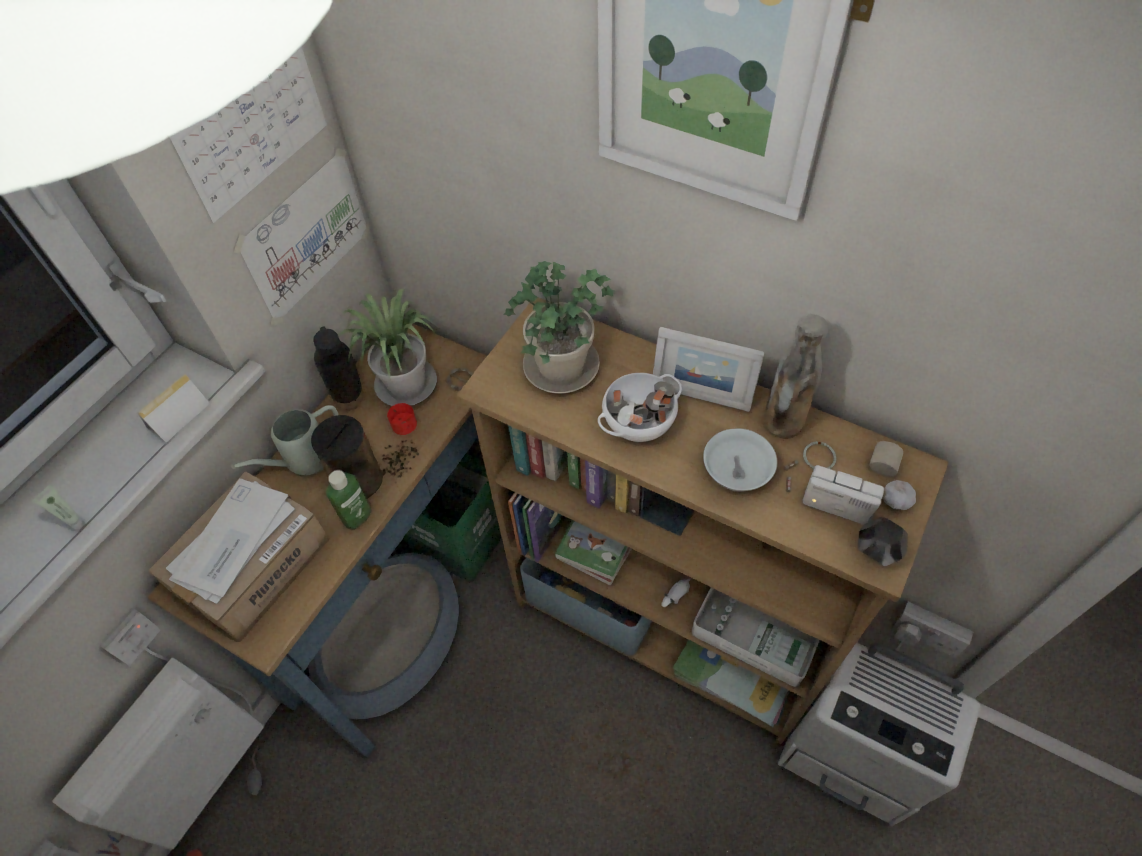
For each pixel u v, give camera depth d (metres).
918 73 0.935
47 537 1.364
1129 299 1.011
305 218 1.558
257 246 1.476
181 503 1.566
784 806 2.018
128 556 1.496
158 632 1.623
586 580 1.943
